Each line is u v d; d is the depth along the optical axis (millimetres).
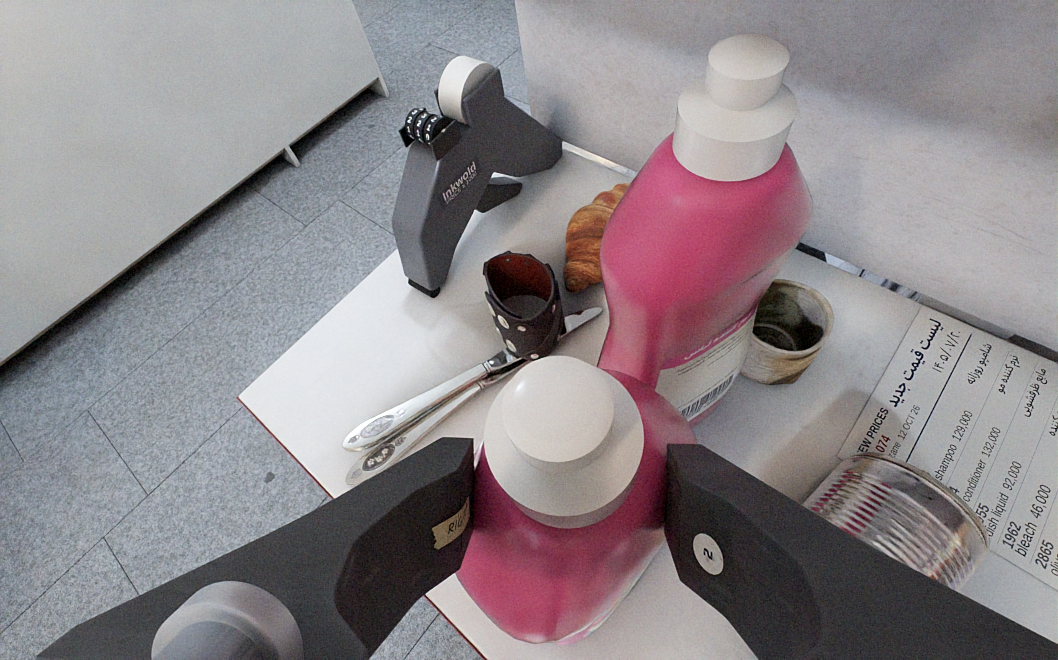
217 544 1269
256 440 1405
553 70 465
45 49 1291
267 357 1545
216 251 1817
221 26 1564
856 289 400
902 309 386
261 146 1847
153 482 1381
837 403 356
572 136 514
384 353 429
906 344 370
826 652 64
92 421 1512
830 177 364
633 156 478
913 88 291
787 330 383
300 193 1918
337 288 1649
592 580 125
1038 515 305
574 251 421
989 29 252
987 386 347
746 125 152
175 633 57
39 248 1487
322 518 96
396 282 468
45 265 1519
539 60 467
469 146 391
